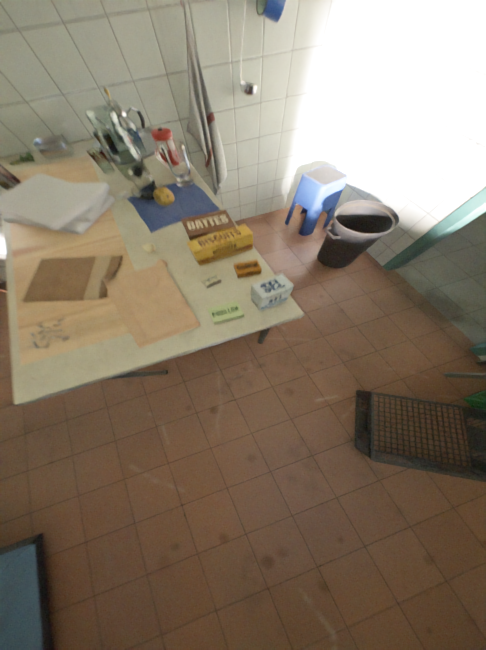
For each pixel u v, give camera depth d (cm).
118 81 76.2
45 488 98.3
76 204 61.6
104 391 115.7
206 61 78.3
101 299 55.0
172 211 67.9
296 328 126.3
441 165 88.5
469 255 143.1
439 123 82.7
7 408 114.1
